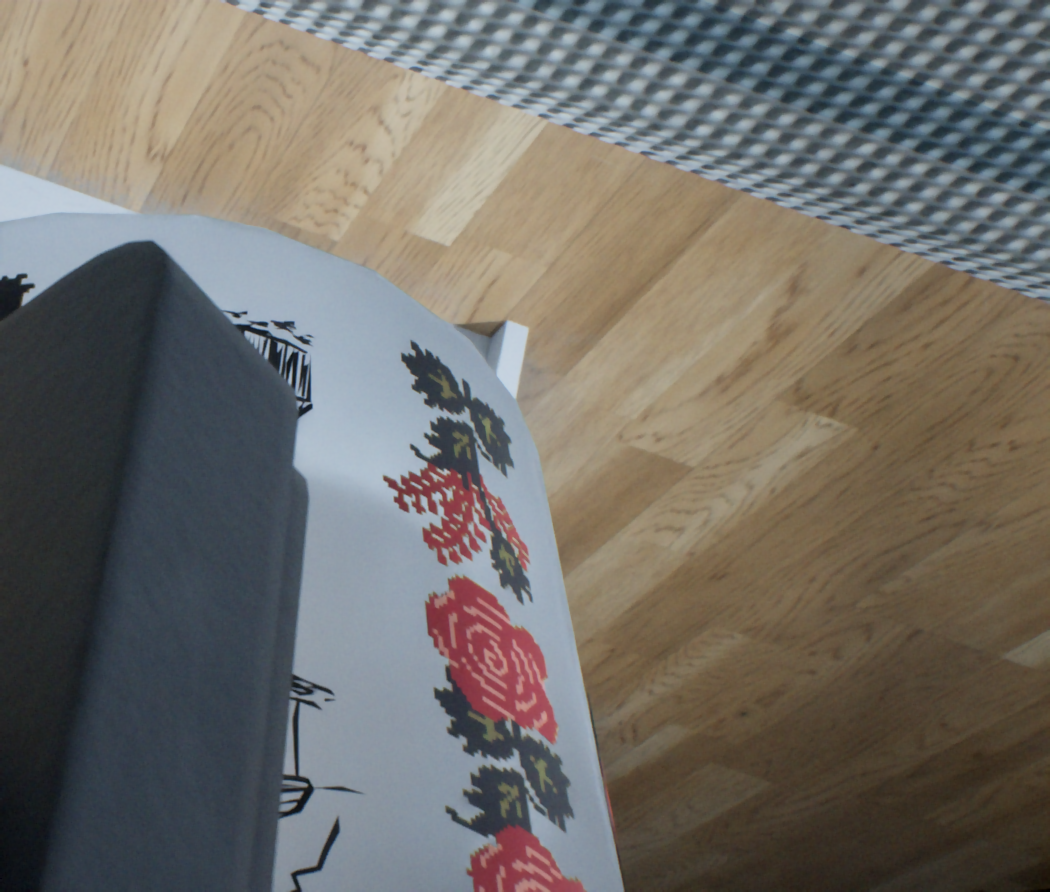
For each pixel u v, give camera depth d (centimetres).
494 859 7.4
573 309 176.9
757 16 14.9
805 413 181.5
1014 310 164.0
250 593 5.2
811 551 199.5
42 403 5.7
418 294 180.1
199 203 176.6
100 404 5.5
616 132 16.4
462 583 8.2
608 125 16.3
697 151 16.2
